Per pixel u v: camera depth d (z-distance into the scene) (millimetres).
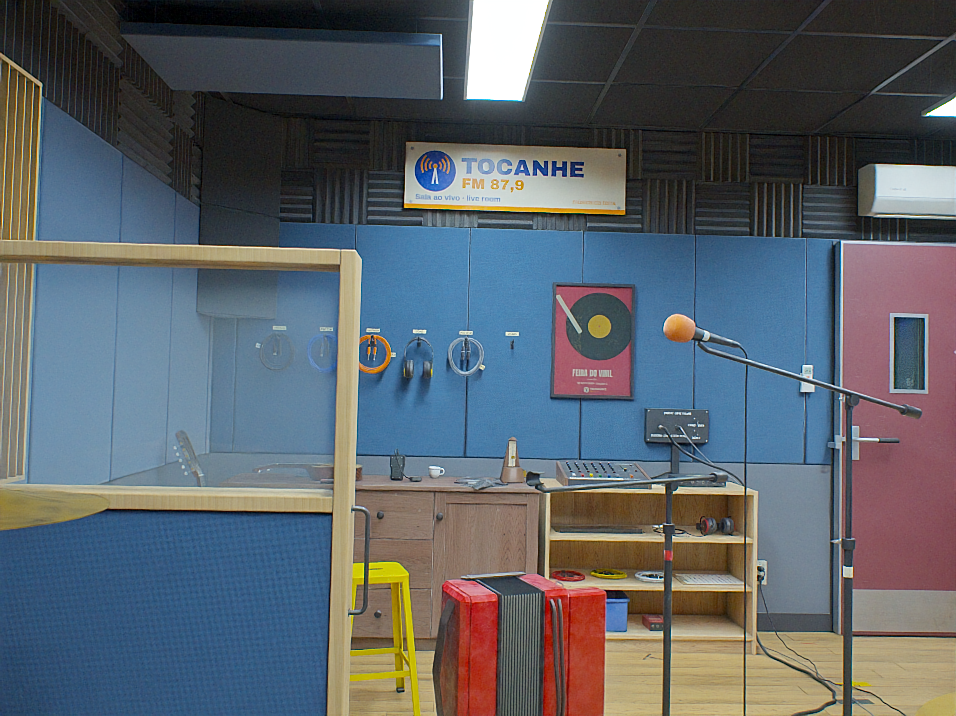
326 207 4516
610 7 3137
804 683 3727
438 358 4507
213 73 3490
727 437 4551
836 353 4554
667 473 4519
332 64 3360
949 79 3772
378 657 3942
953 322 4542
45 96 2565
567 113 4369
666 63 3664
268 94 4184
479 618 1867
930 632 4471
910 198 4438
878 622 4462
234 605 1569
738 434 4554
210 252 1585
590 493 4490
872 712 3405
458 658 1860
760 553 4533
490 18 3195
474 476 4489
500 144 4574
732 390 4562
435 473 4373
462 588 1939
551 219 4580
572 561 4472
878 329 4525
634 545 4488
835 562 4505
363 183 4529
